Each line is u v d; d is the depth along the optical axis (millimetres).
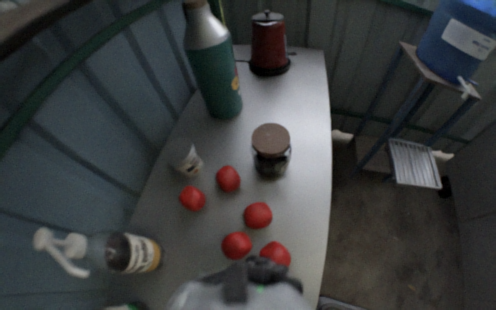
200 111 595
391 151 701
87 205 356
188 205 372
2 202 147
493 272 362
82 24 245
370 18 603
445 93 728
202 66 388
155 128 612
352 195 1156
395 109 1027
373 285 816
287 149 361
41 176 230
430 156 653
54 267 236
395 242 929
